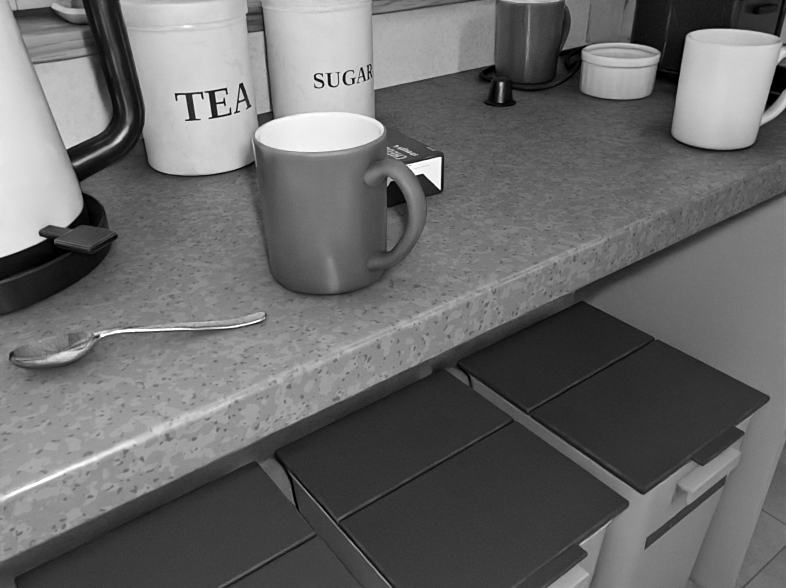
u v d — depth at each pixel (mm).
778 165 644
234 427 373
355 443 956
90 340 398
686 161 647
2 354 401
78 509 334
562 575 823
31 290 440
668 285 1149
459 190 597
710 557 1264
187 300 448
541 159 658
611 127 736
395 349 425
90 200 536
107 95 699
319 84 673
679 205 566
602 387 1050
